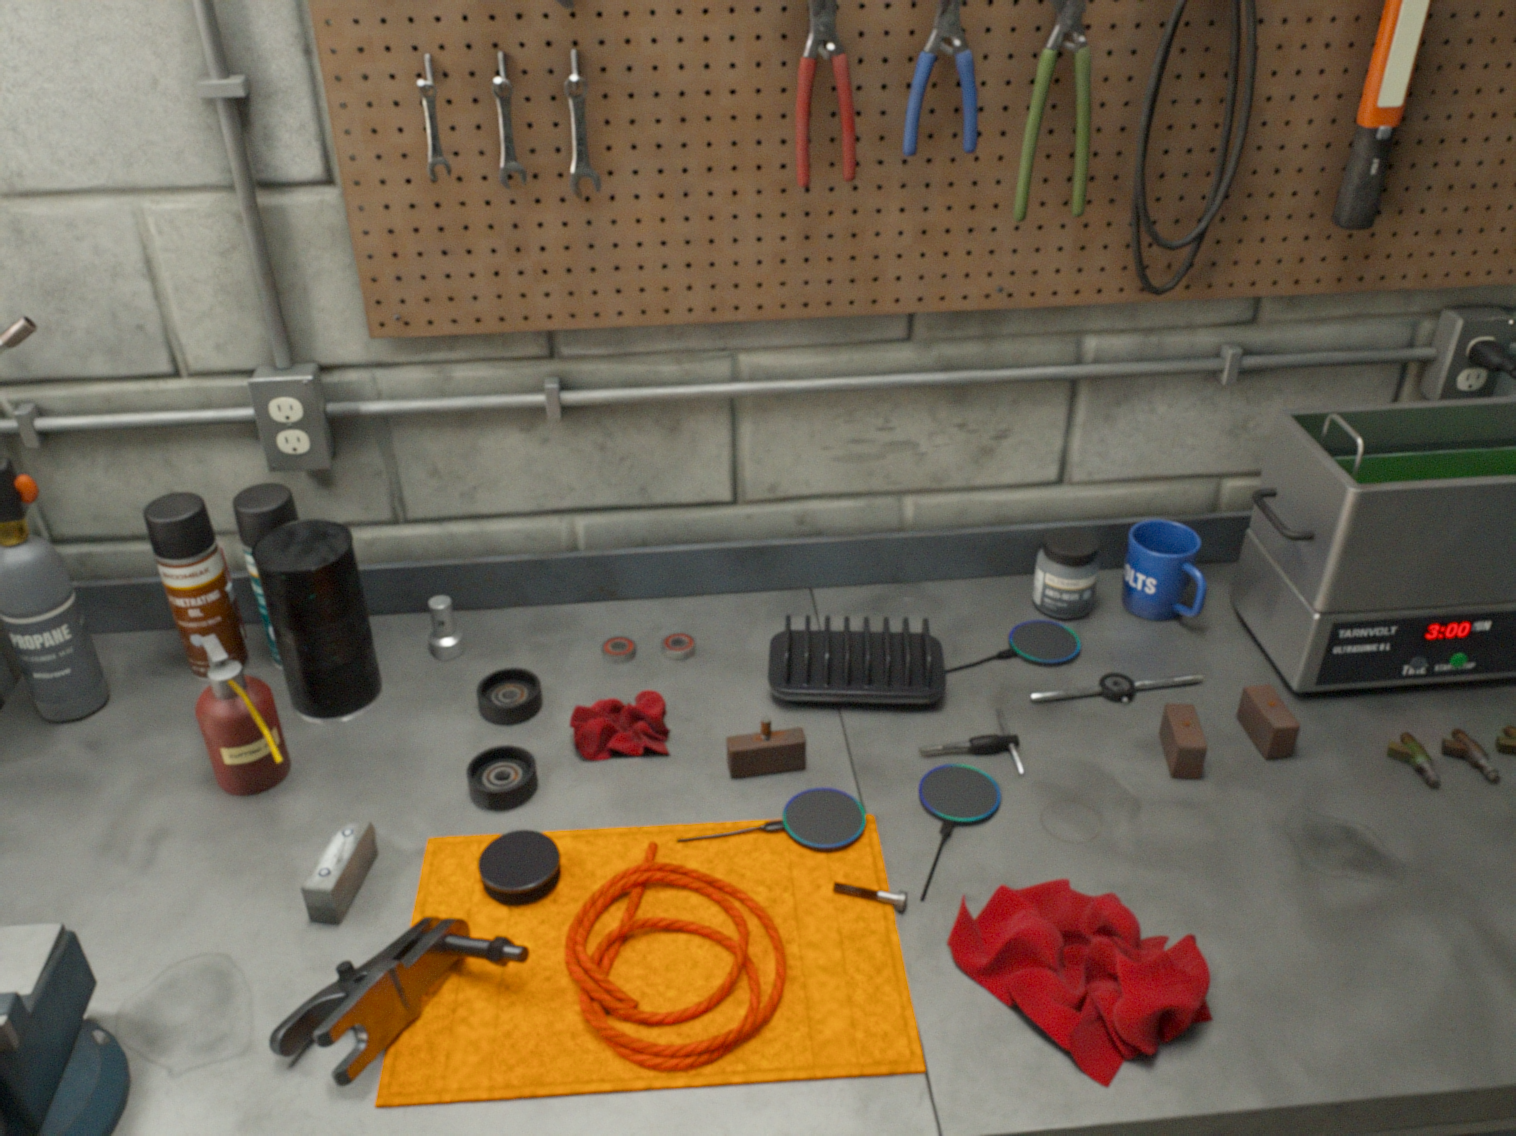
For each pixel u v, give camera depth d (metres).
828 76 1.289
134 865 1.238
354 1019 1.025
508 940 1.085
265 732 1.166
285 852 1.250
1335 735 1.376
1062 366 1.500
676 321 1.415
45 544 1.338
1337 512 1.303
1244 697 1.378
